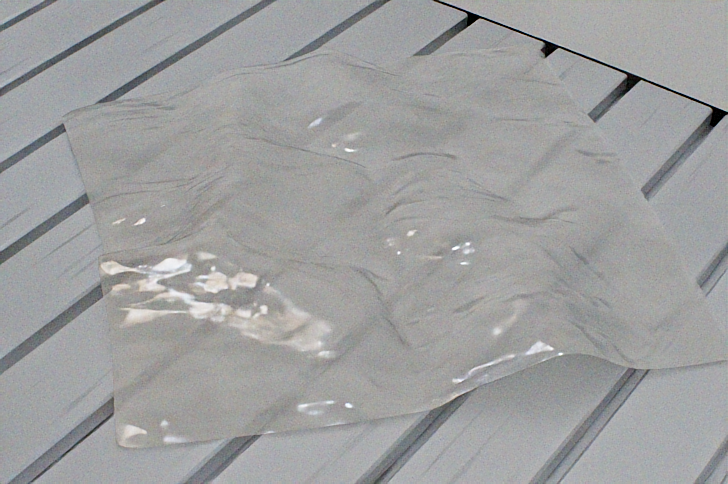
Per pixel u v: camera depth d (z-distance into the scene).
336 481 0.548
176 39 0.819
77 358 0.600
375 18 0.843
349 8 0.853
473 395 0.588
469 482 0.549
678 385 0.595
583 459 0.560
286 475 0.550
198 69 0.792
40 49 0.808
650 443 0.567
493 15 0.841
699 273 0.656
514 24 0.835
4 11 0.845
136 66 0.794
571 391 0.591
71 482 0.543
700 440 0.568
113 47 0.811
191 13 0.844
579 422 0.577
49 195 0.694
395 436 0.568
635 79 1.372
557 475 0.568
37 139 0.736
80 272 0.647
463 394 0.605
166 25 0.832
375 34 0.828
